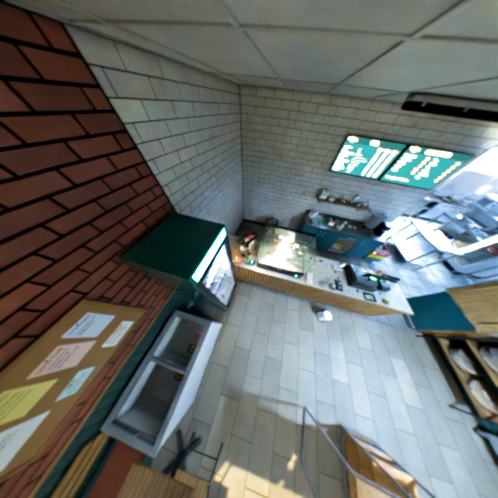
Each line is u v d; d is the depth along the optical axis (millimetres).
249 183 2974
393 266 3360
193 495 1014
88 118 577
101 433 1011
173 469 1202
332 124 1833
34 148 471
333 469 1368
